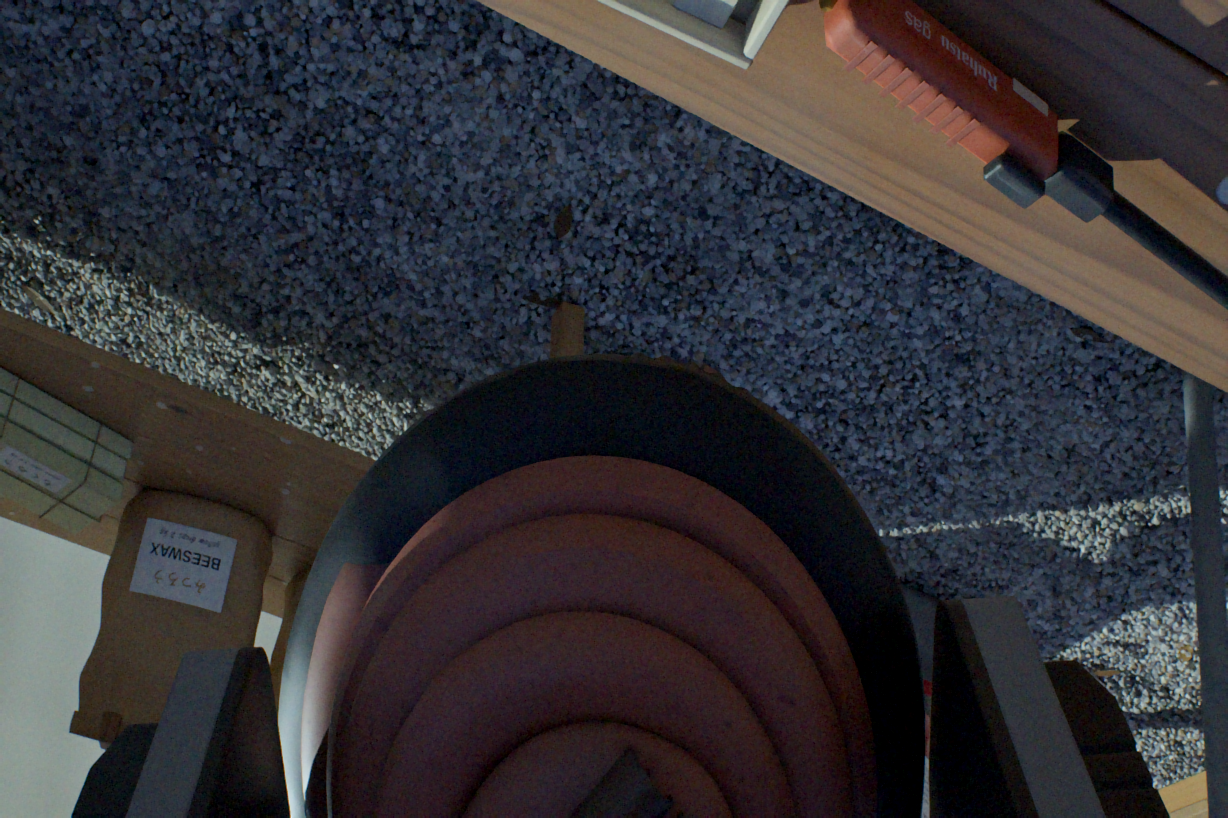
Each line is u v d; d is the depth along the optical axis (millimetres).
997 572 2536
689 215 1950
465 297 2154
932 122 526
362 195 2013
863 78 513
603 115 1826
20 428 1828
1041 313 1998
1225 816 1167
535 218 2022
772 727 127
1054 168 542
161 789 120
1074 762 118
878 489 2396
